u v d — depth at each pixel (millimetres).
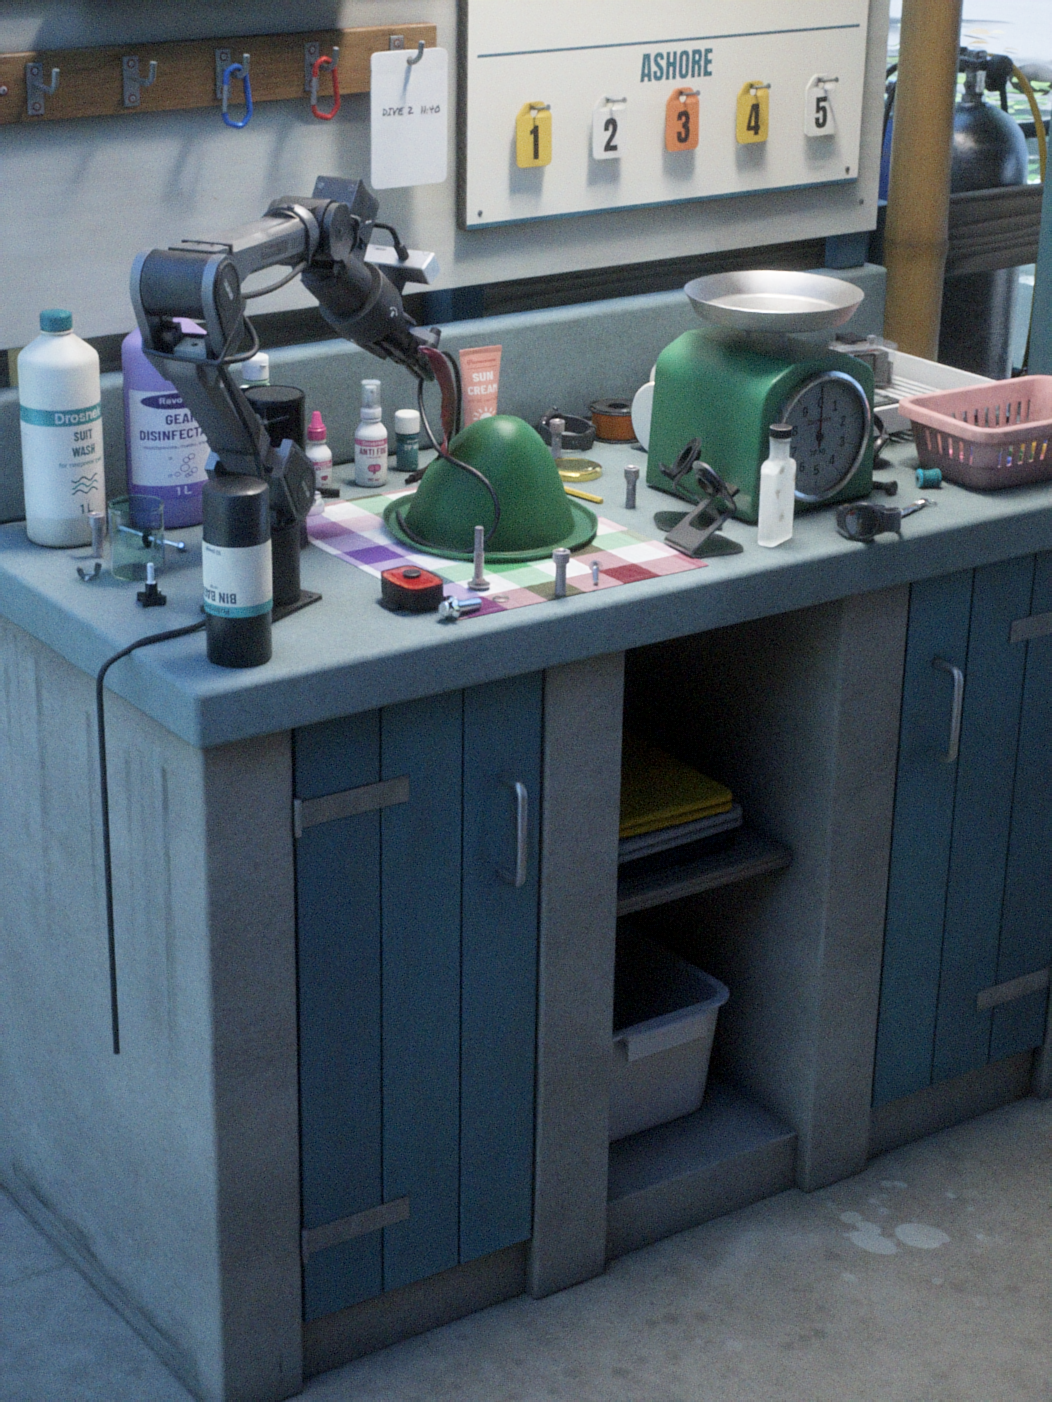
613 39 3092
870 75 3364
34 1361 2836
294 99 2894
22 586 2678
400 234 3029
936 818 3092
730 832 3034
